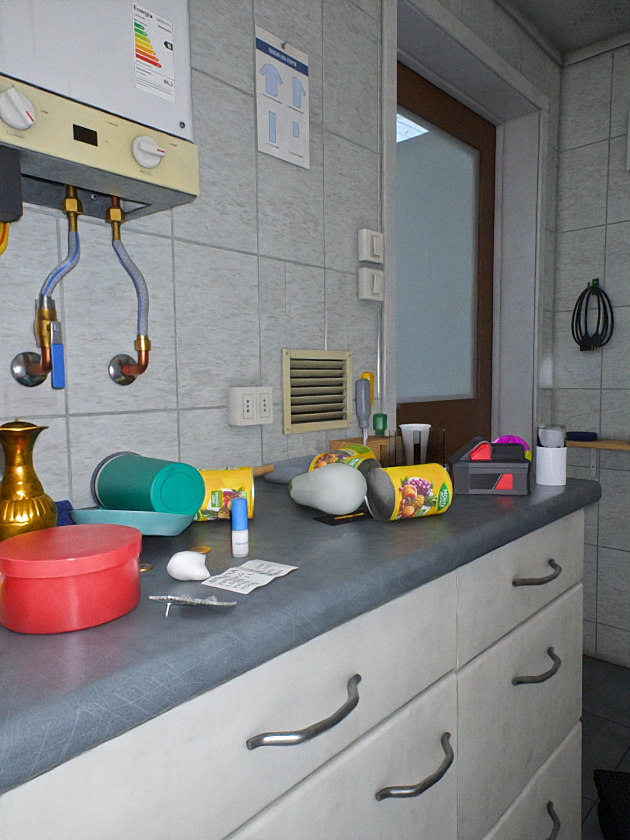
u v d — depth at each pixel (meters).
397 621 0.706
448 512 0.897
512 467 1.022
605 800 1.421
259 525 0.829
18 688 0.401
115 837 0.443
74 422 0.941
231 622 0.502
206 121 1.103
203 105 1.097
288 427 1.285
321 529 0.804
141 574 0.628
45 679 0.412
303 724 0.590
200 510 0.831
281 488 1.106
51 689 0.399
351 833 0.655
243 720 0.531
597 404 2.290
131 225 1.000
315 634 0.554
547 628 1.057
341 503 0.837
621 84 2.175
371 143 1.467
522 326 2.260
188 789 0.490
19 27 0.668
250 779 0.540
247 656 0.490
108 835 0.438
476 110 2.134
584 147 2.267
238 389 1.143
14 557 0.486
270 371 1.248
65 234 0.919
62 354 0.828
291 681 0.575
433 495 0.845
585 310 2.284
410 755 0.738
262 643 0.502
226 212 1.146
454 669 0.824
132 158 0.773
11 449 0.596
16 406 0.876
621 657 2.294
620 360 2.227
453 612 0.805
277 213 1.244
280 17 1.229
